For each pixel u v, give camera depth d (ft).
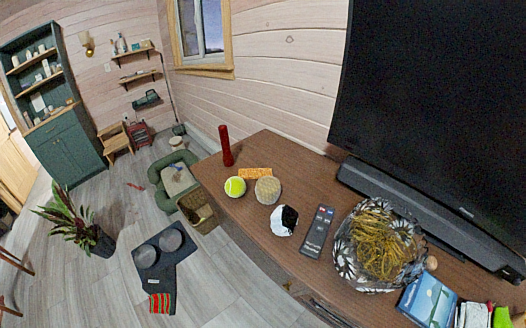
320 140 2.070
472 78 0.386
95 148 4.036
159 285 2.013
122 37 3.826
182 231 3.063
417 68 0.659
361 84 1.024
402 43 0.653
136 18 3.791
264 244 1.145
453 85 0.510
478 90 0.378
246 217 1.354
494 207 0.385
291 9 1.399
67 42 2.290
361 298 0.713
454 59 0.436
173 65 5.021
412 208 0.949
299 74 1.824
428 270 0.664
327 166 1.883
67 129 2.920
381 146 1.112
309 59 1.623
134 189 3.985
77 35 2.464
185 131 6.493
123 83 4.769
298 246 1.118
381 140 1.093
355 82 1.053
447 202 0.751
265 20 1.714
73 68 2.926
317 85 1.725
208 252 2.739
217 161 1.999
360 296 0.727
